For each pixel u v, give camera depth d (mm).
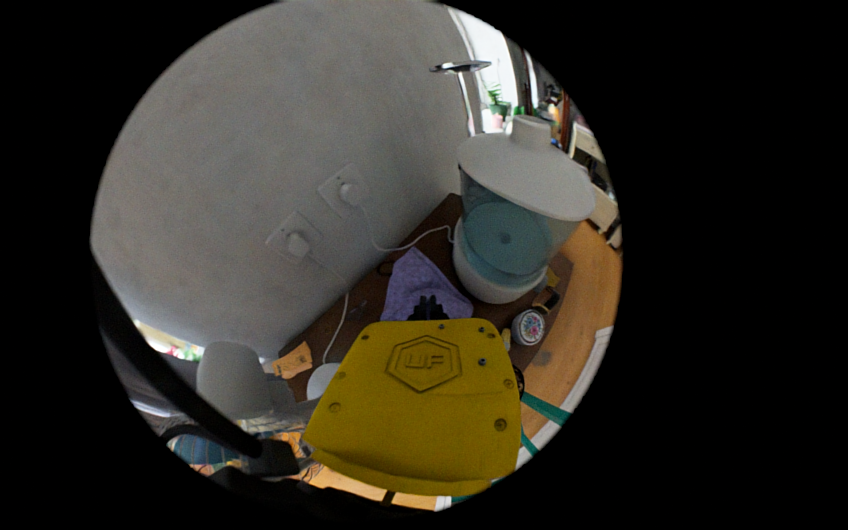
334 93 145
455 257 229
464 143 116
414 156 284
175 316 173
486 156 84
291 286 318
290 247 233
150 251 102
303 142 178
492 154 79
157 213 94
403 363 63
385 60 120
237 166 148
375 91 163
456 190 443
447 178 382
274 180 190
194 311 203
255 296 280
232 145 127
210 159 118
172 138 61
